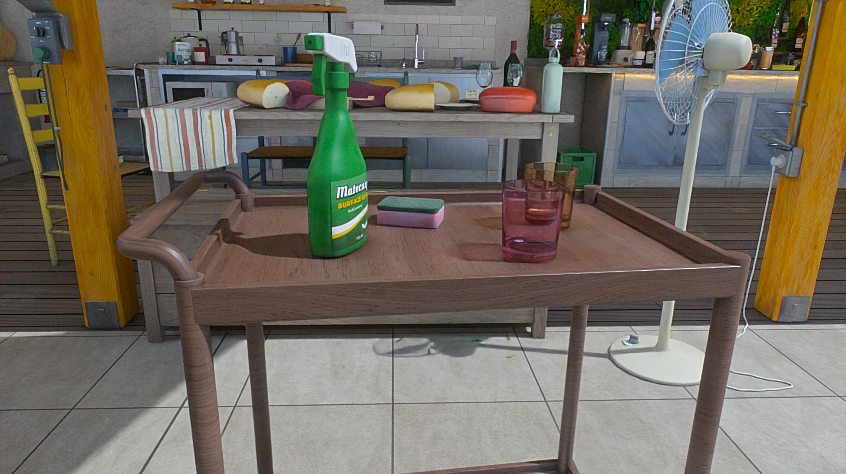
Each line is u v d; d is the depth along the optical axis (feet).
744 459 4.753
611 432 5.074
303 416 5.230
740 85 14.670
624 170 15.142
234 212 2.850
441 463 4.647
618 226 2.919
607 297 2.103
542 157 8.037
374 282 1.942
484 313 6.671
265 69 14.414
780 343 6.764
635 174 15.204
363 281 1.939
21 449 4.731
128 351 6.335
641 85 14.537
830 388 5.829
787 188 7.054
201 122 7.504
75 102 6.098
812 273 7.142
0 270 8.662
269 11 16.094
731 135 15.023
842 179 15.553
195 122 7.491
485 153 15.352
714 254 2.341
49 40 5.634
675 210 12.930
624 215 3.058
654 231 2.775
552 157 8.044
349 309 1.956
